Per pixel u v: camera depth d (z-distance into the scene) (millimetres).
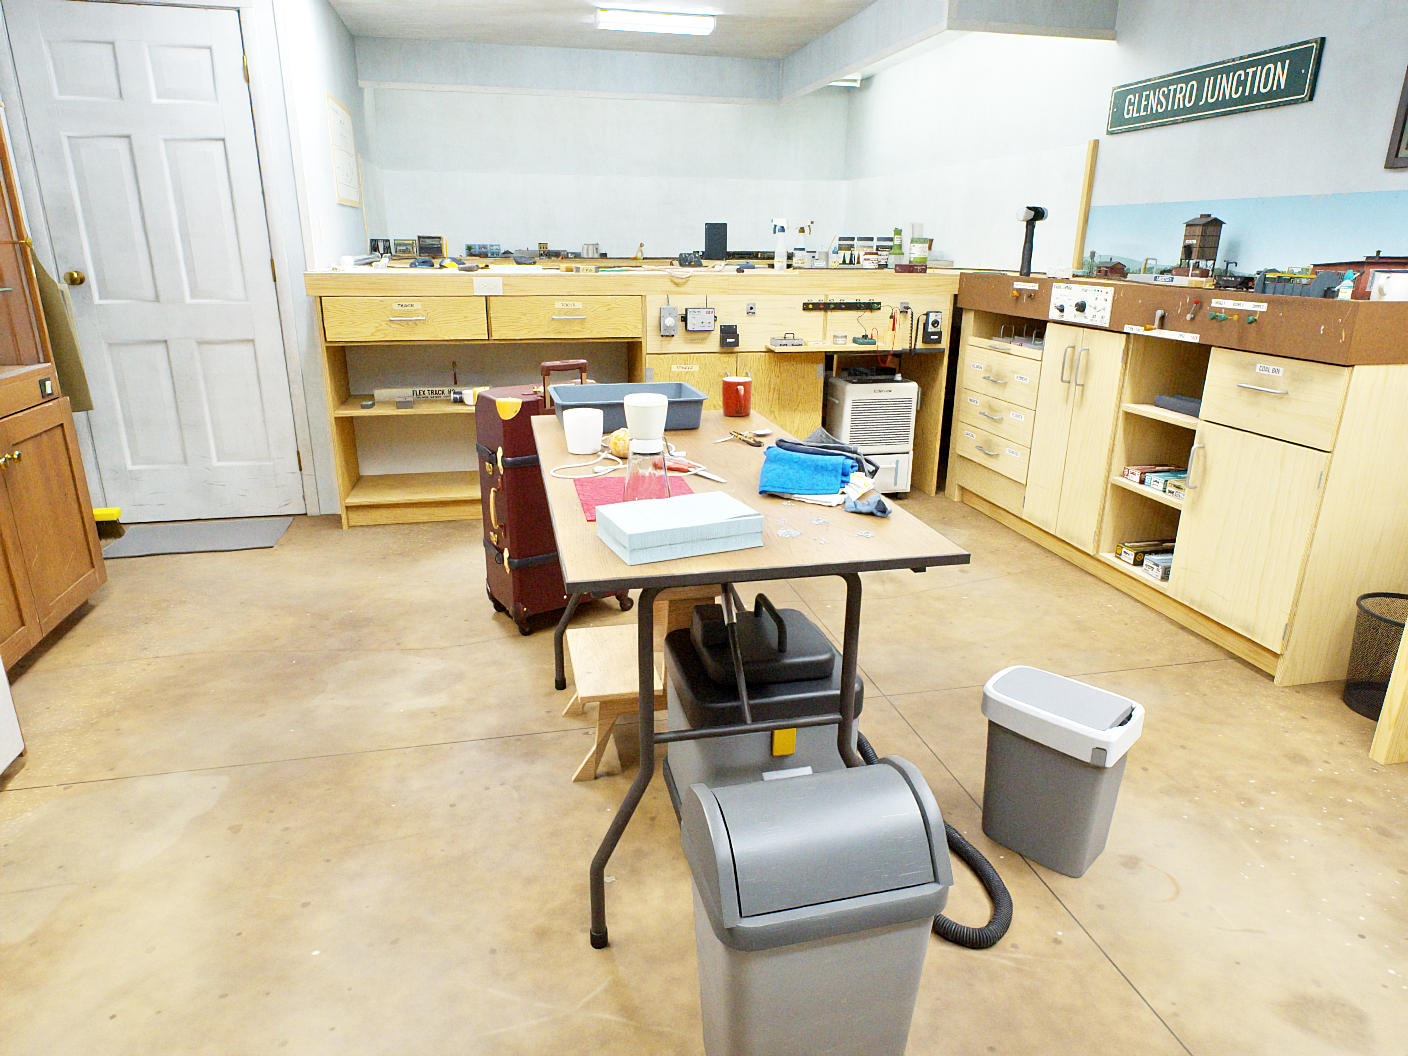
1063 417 3365
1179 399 2928
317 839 1830
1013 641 2772
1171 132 3554
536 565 2713
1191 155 3460
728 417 2342
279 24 3367
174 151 3428
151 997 1447
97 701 2360
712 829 1108
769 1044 1158
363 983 1479
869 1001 1179
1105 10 3794
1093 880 1735
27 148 3308
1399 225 2673
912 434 4162
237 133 3452
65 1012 1418
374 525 3820
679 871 1748
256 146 3484
